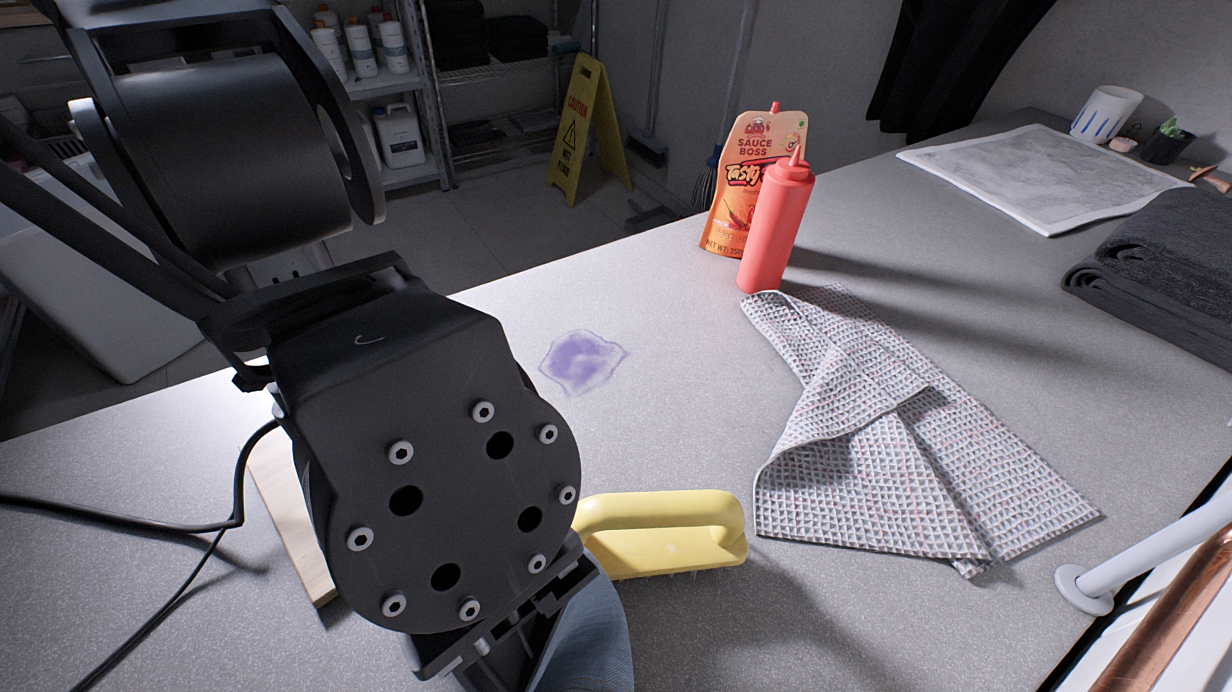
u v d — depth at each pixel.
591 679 0.311
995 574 0.428
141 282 0.116
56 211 0.108
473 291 0.663
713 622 0.395
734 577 0.419
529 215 2.482
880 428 0.516
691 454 0.501
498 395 0.117
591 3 2.436
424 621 0.117
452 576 0.122
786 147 0.643
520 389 0.120
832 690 0.366
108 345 1.562
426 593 0.116
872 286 0.700
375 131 2.671
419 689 0.357
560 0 2.734
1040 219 0.832
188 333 1.757
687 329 0.626
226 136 0.137
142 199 0.132
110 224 1.442
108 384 1.668
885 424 0.517
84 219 0.111
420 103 2.668
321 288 0.143
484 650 0.190
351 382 0.098
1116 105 1.017
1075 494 0.482
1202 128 1.005
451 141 2.646
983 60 1.245
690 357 0.593
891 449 0.499
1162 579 0.407
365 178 0.162
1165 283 0.625
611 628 0.349
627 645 0.343
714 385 0.564
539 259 2.233
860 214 0.834
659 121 2.395
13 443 0.483
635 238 0.762
